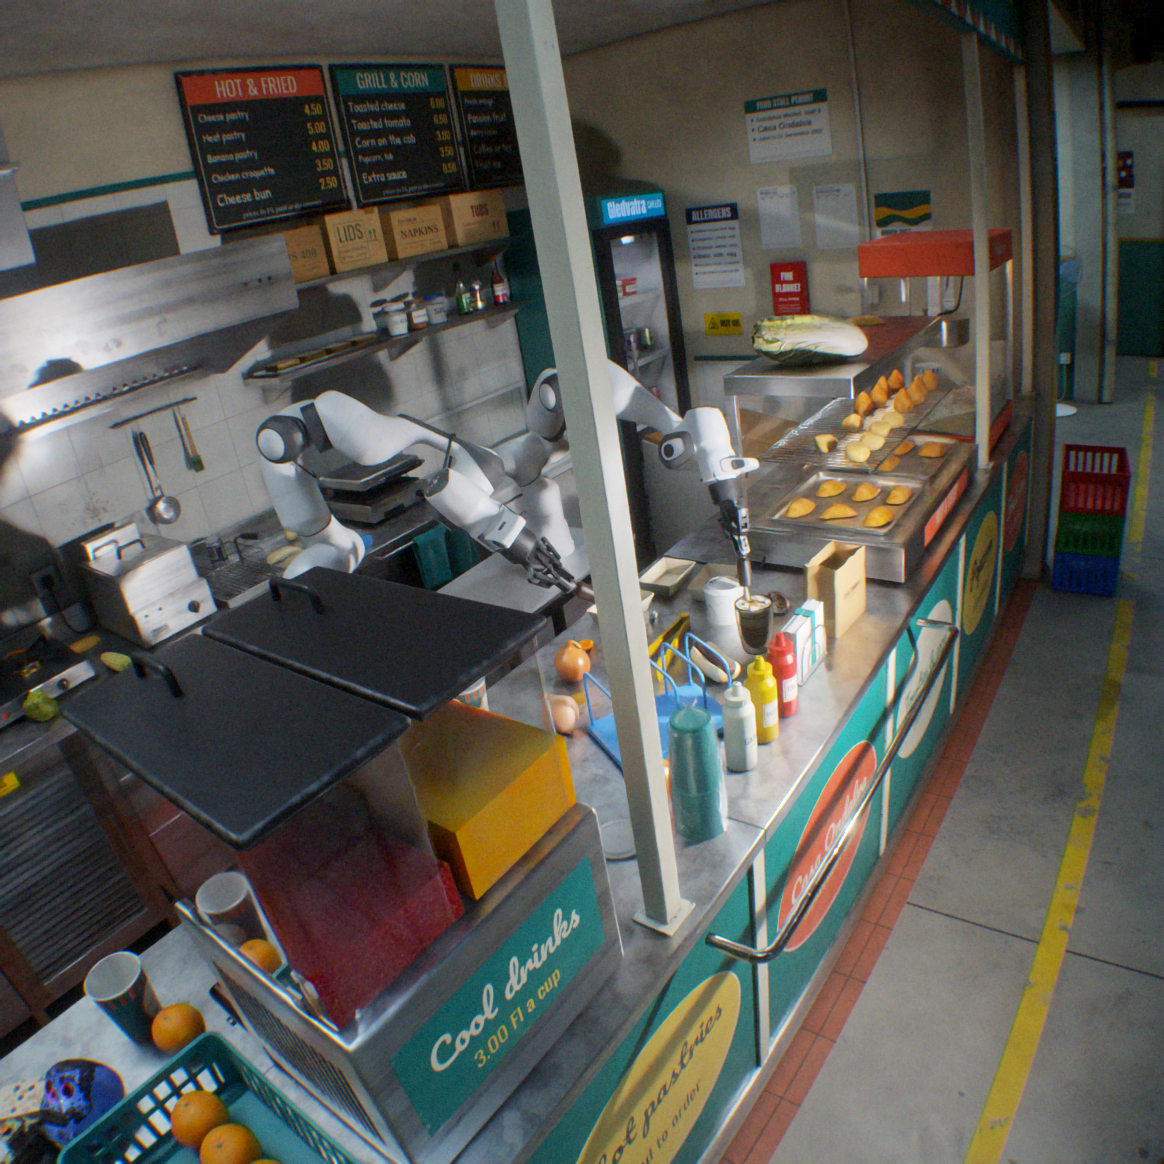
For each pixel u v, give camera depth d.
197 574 2.515
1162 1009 1.671
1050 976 1.848
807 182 3.577
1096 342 5.772
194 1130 0.869
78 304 1.868
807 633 1.660
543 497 2.450
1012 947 1.958
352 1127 0.922
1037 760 2.583
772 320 1.967
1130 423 5.460
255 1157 0.849
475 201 3.489
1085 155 5.211
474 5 2.726
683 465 1.911
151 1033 1.060
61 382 2.428
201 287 2.132
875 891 2.240
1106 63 4.820
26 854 2.012
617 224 3.677
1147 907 1.950
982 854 2.275
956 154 3.123
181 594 2.438
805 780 1.427
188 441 2.818
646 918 1.174
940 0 1.696
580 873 0.973
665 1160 1.313
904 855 2.341
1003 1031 1.747
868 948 2.066
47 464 2.470
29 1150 0.853
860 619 1.855
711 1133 1.478
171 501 2.857
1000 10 2.293
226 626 0.988
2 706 2.031
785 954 1.616
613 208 3.635
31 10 1.658
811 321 1.945
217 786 0.678
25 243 1.946
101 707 0.843
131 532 2.598
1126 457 3.324
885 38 3.060
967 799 2.495
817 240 3.679
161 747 0.750
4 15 1.623
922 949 2.024
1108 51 4.773
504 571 2.507
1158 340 7.015
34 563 2.482
